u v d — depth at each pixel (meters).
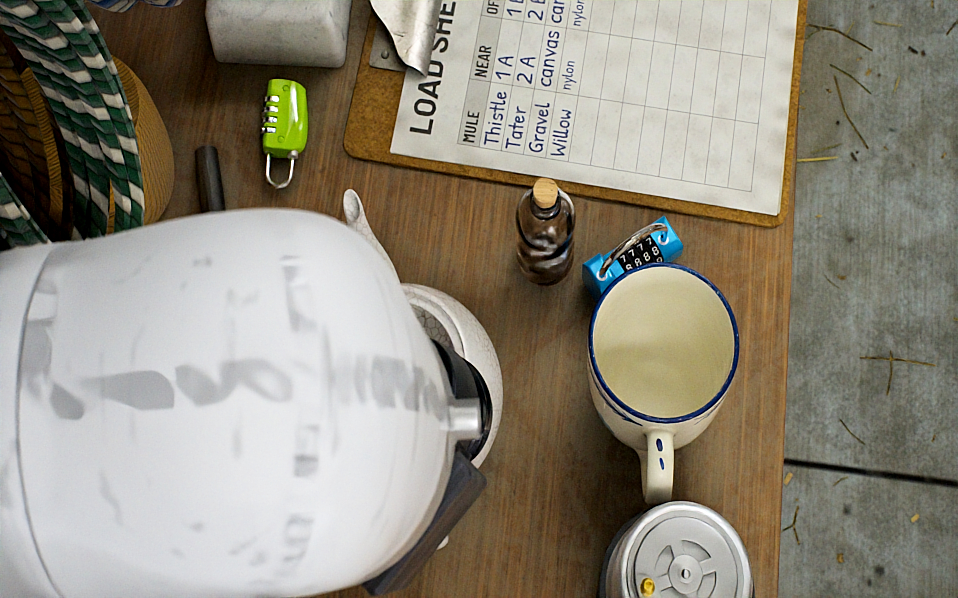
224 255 0.260
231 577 0.259
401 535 0.292
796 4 0.932
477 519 0.832
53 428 0.259
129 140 0.632
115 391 0.255
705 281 0.761
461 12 0.948
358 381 0.256
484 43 0.939
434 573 0.823
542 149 0.909
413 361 0.278
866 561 1.592
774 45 0.923
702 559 0.699
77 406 0.258
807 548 1.601
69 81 0.598
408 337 0.278
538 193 0.792
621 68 0.925
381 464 0.261
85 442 0.257
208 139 0.933
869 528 1.604
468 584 0.819
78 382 0.258
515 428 0.850
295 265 0.259
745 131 0.903
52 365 0.262
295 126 0.917
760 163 0.894
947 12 1.826
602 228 0.891
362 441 0.256
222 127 0.935
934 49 1.809
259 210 0.276
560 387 0.857
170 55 0.957
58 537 0.264
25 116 0.642
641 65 0.925
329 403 0.252
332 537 0.256
